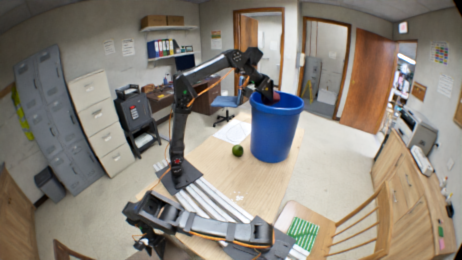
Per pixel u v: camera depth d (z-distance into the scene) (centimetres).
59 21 70.0
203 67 48.9
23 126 61.1
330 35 300.3
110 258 72.9
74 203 110.3
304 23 221.2
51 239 55.1
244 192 65.1
